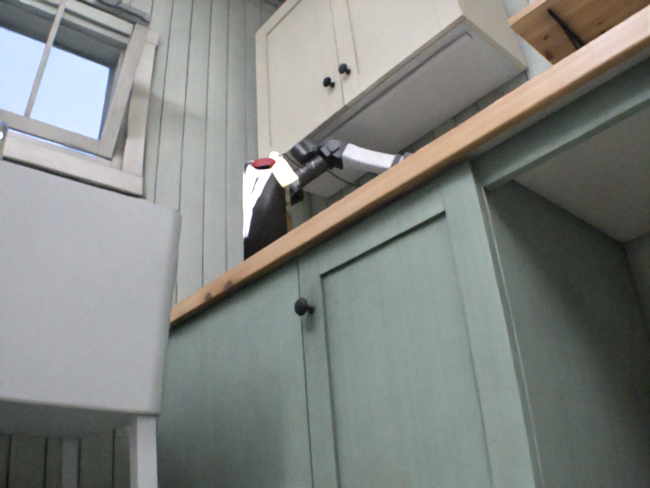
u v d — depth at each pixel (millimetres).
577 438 706
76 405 712
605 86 667
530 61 1505
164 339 838
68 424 868
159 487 1323
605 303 962
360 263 949
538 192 931
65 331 736
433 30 1384
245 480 1047
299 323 1030
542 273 820
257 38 2194
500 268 738
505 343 684
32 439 1208
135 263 843
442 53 1418
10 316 692
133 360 788
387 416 819
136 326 809
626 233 1130
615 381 866
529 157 740
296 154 1663
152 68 1896
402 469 770
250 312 1171
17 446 1178
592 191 942
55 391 698
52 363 709
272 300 1117
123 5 1647
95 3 1592
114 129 1663
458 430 715
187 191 1813
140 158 1717
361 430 853
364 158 1617
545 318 770
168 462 1313
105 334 773
